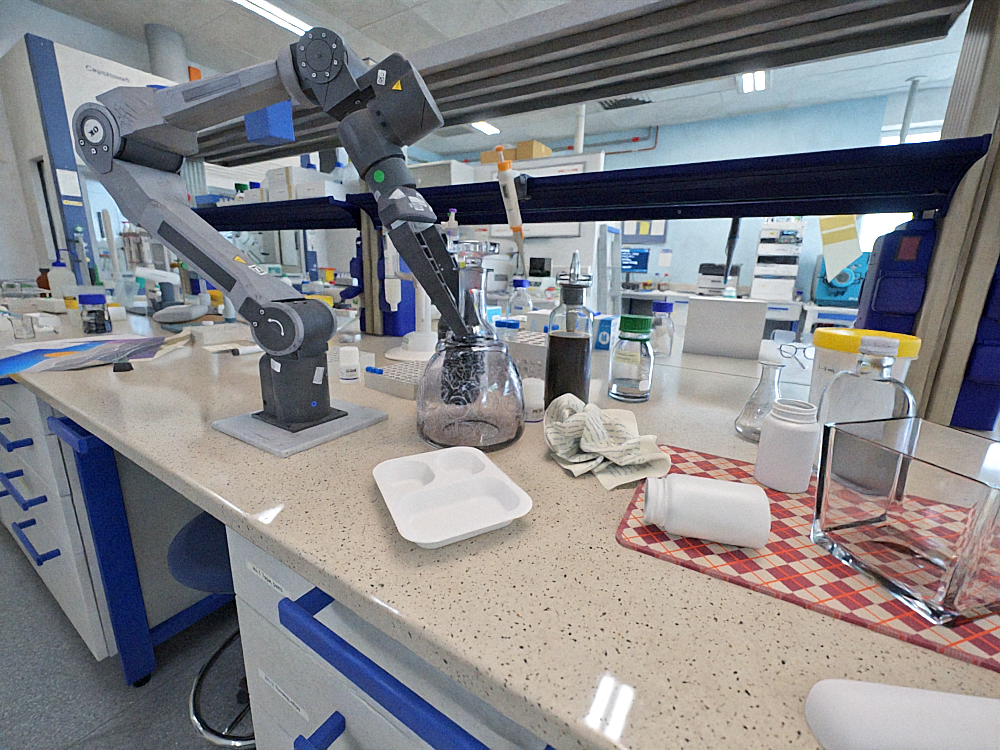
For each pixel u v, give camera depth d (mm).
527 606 261
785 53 807
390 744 360
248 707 814
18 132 2891
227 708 1034
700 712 202
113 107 442
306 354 503
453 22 3068
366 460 447
